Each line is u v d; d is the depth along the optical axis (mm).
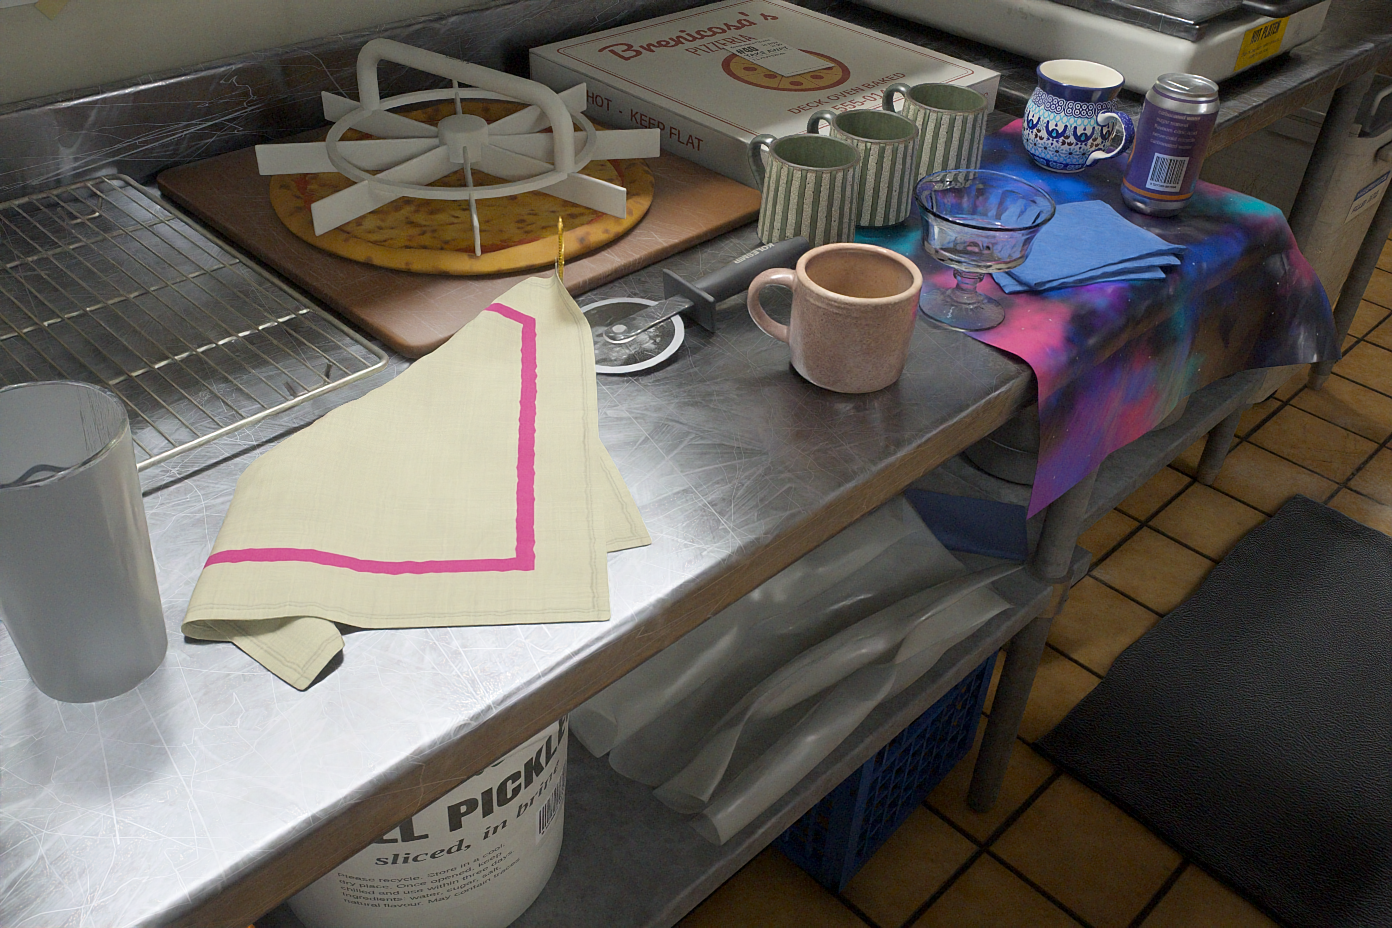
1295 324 1227
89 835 573
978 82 1339
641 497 797
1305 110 2046
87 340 916
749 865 1604
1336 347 1257
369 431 829
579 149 1133
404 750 622
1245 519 2246
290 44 1194
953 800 1704
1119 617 2019
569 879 1082
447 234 1039
